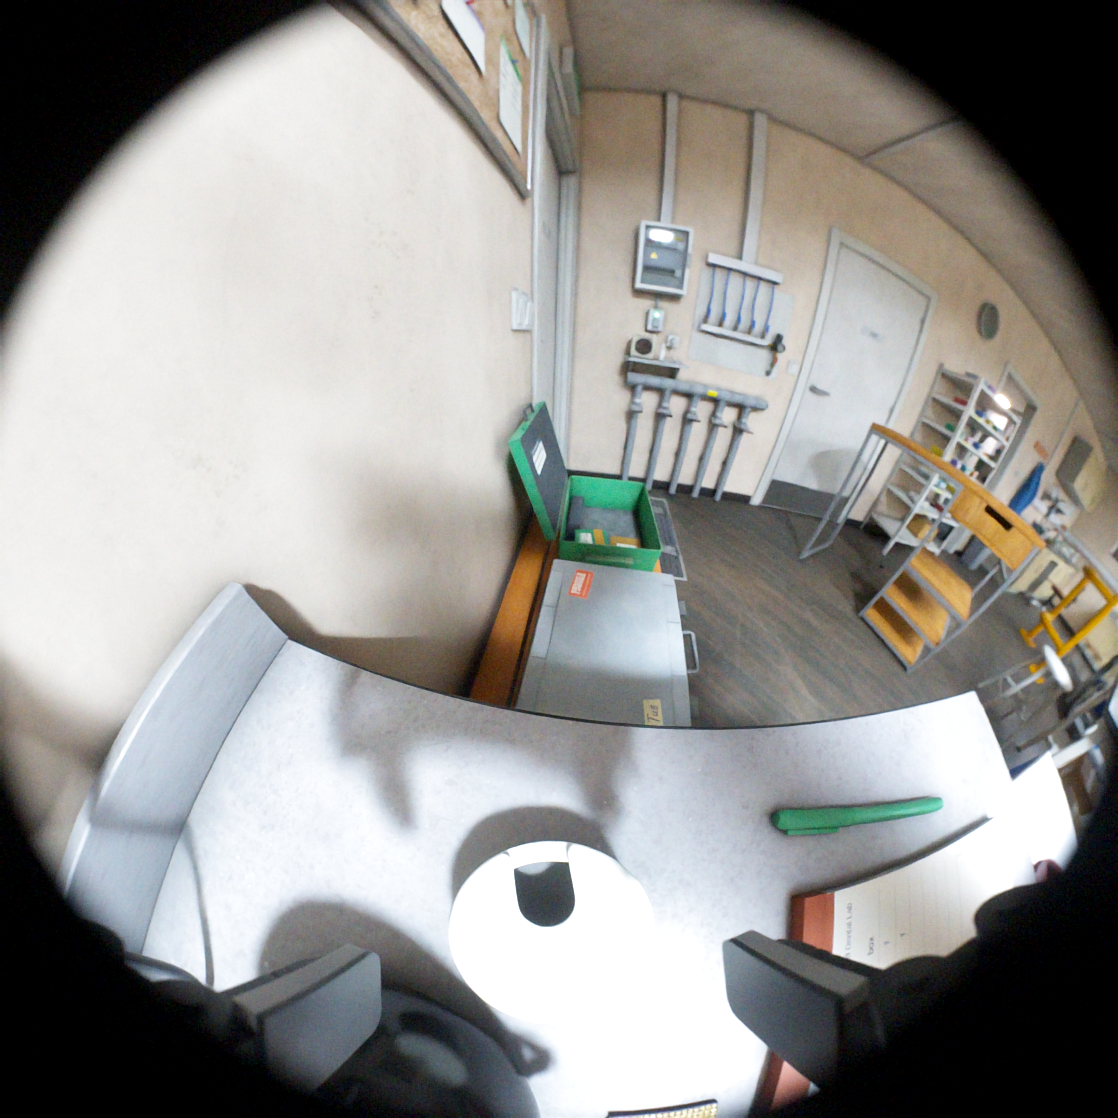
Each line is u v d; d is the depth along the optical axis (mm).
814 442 1627
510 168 275
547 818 96
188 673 77
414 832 85
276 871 54
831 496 1853
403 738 118
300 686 128
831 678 953
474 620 601
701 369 1532
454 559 472
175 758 57
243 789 76
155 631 69
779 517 1958
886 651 1005
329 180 80
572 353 1618
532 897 70
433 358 304
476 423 477
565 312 1363
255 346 102
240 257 64
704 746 117
